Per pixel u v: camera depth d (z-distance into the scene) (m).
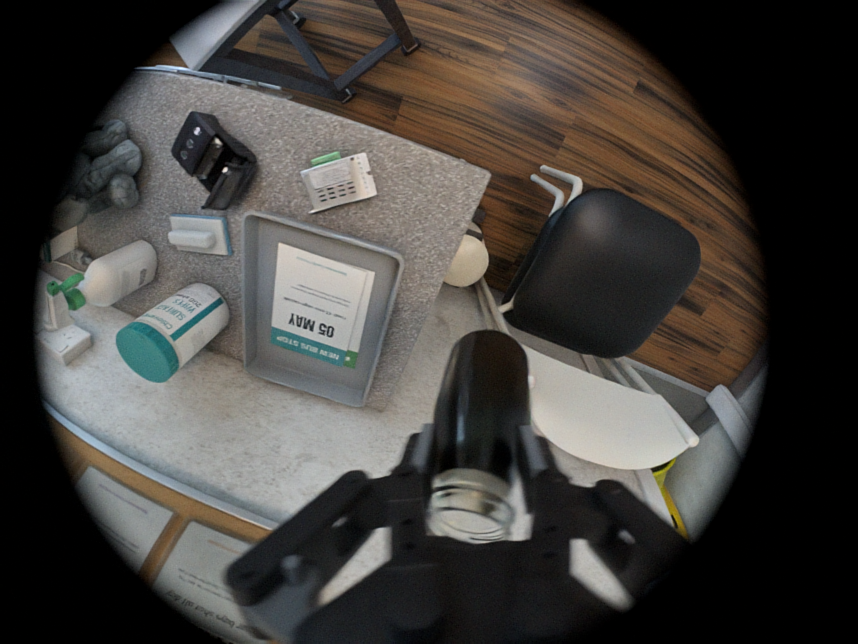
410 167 0.422
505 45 0.976
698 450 1.567
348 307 0.541
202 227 0.498
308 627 0.062
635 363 1.524
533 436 0.137
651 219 0.718
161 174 0.474
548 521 0.082
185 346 0.486
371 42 1.030
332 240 0.489
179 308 0.499
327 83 0.887
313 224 0.477
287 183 0.456
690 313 1.346
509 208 1.260
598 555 0.095
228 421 0.545
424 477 0.125
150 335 0.438
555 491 0.101
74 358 0.512
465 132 1.144
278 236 0.499
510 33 0.953
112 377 0.522
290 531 0.092
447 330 1.039
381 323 0.553
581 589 0.066
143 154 0.459
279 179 0.455
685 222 1.159
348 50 1.052
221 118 0.419
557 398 0.684
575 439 0.650
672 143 1.027
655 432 0.688
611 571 0.087
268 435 0.551
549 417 0.646
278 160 0.441
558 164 1.147
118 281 0.481
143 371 0.476
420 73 1.063
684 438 0.652
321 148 0.425
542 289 0.836
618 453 0.655
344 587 0.400
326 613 0.066
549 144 1.117
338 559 0.100
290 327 0.582
